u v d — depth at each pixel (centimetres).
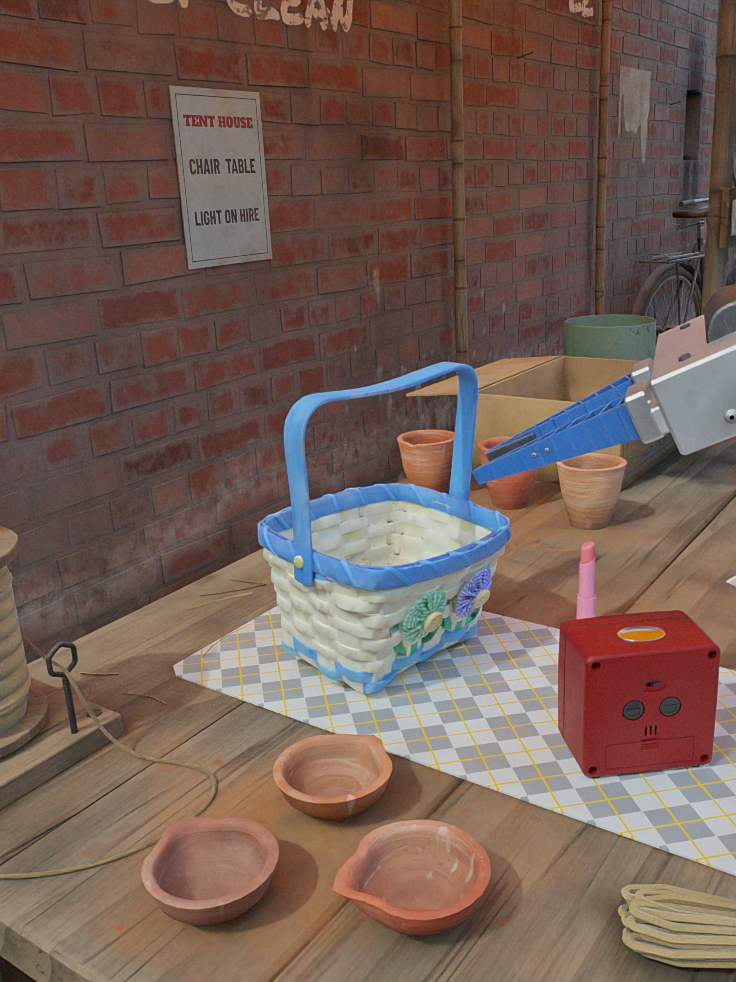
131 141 199.3
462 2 297.5
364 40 259.6
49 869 54.8
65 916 51.1
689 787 58.8
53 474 195.4
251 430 244.0
